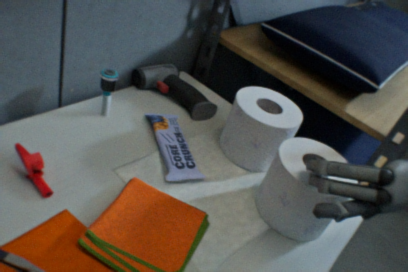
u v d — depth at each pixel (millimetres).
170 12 687
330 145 1028
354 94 734
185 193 525
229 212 519
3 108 534
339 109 668
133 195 476
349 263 1650
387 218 1968
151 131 615
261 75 1191
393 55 730
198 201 519
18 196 448
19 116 563
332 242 527
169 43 738
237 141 586
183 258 426
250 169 600
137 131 605
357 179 394
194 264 438
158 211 469
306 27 728
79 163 516
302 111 1143
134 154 560
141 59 701
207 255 453
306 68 774
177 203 485
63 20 532
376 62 680
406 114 588
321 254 504
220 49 902
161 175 540
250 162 592
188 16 734
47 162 502
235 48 770
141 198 478
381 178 381
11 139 517
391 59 716
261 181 590
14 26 476
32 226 421
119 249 413
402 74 911
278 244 498
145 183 494
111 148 557
